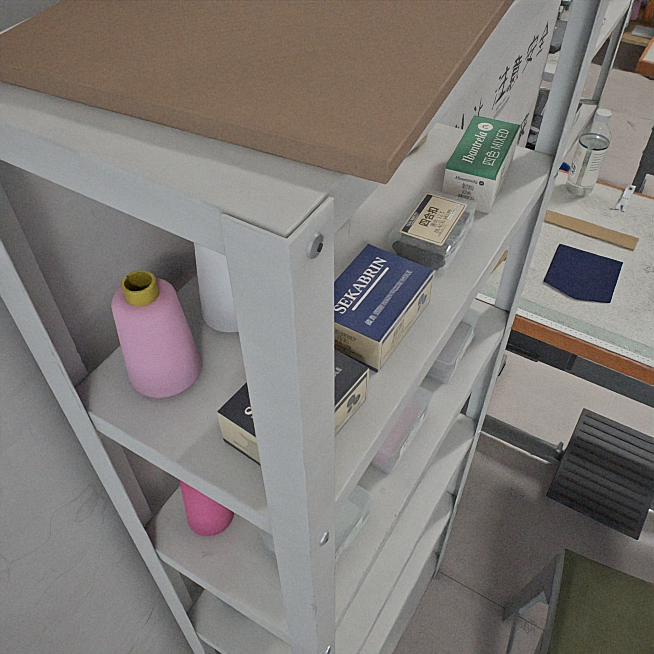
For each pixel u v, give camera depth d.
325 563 0.529
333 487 0.458
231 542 0.765
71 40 0.352
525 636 1.629
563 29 1.975
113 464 0.673
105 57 0.338
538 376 2.176
